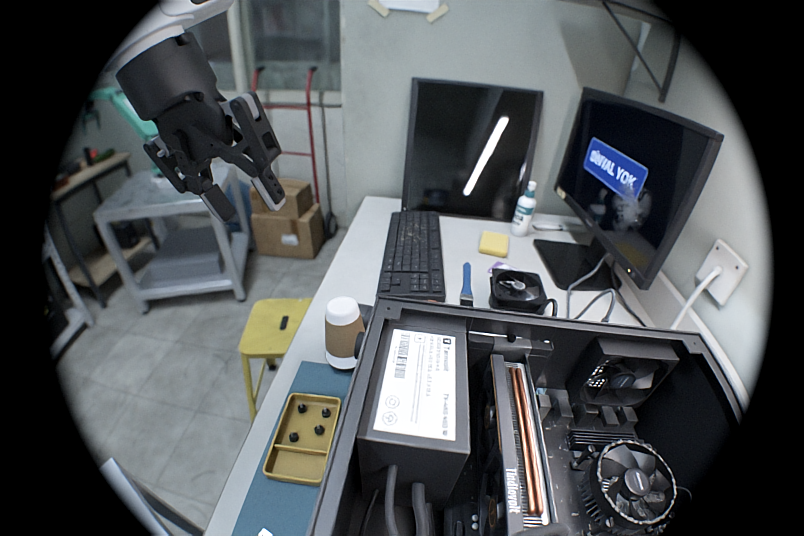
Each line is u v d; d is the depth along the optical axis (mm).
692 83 525
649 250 495
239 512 311
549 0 681
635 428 395
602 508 274
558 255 765
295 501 327
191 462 1068
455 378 279
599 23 693
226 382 1365
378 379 274
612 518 264
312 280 1992
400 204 973
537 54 758
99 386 1251
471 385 387
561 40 731
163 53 202
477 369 368
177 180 298
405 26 752
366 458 252
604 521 262
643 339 327
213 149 260
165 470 1026
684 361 330
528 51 756
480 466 321
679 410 323
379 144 938
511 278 621
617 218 586
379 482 282
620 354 311
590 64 753
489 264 735
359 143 941
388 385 269
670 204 451
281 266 2091
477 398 387
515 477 239
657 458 301
